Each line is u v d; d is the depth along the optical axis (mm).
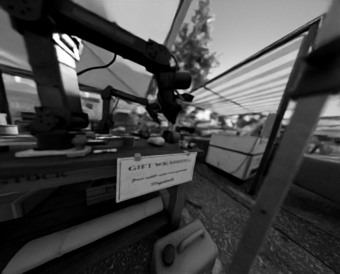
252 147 967
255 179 894
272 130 804
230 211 705
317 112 105
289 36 745
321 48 84
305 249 500
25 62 1384
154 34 778
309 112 110
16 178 176
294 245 514
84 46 1232
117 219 368
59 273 259
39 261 255
